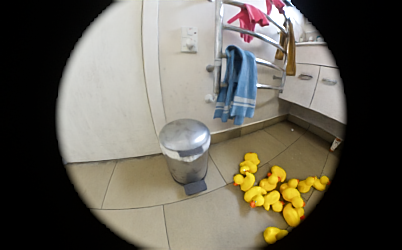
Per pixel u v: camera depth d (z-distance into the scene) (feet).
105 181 1.031
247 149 1.925
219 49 1.012
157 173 1.386
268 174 1.221
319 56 1.028
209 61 1.348
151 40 0.928
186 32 1.028
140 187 1.109
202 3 0.885
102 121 1.129
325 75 1.033
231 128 2.146
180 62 1.222
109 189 0.938
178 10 0.860
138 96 1.224
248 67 1.071
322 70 1.064
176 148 0.849
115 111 1.167
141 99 1.259
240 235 0.598
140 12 0.725
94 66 0.794
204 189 1.070
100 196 0.789
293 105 2.911
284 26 1.183
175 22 0.936
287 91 2.000
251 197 0.908
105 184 0.986
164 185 1.206
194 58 1.259
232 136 2.248
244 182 1.089
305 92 1.547
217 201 1.015
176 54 1.153
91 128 1.079
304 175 1.094
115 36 0.754
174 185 1.224
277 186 1.073
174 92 1.385
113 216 0.629
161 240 0.544
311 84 1.372
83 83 0.800
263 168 1.434
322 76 1.098
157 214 0.811
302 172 1.161
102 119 1.119
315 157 1.369
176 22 0.940
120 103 1.155
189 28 1.012
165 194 1.078
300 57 1.432
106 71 0.899
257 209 0.842
